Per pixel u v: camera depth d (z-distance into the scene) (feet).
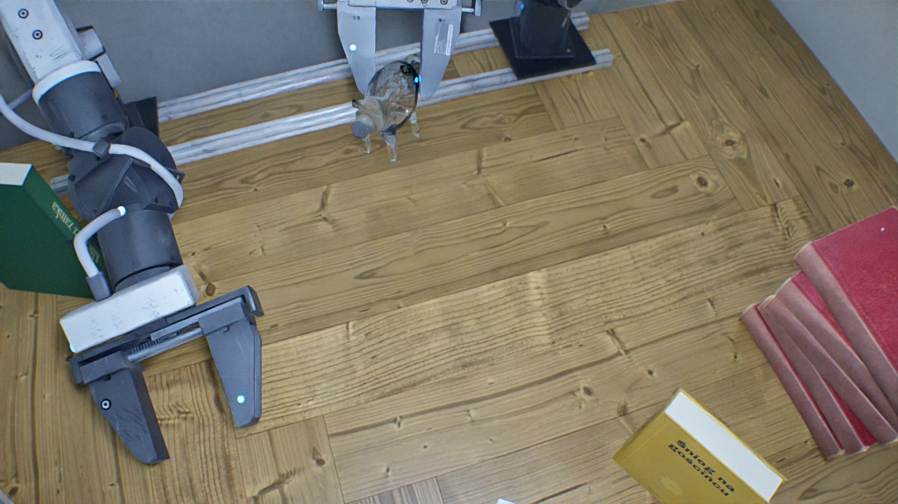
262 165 2.903
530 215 2.802
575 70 3.200
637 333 2.547
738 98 3.179
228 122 3.023
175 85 5.360
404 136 2.997
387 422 2.358
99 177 1.576
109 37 4.742
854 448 2.132
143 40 4.874
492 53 3.274
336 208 2.798
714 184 2.910
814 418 2.293
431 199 2.830
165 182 1.651
